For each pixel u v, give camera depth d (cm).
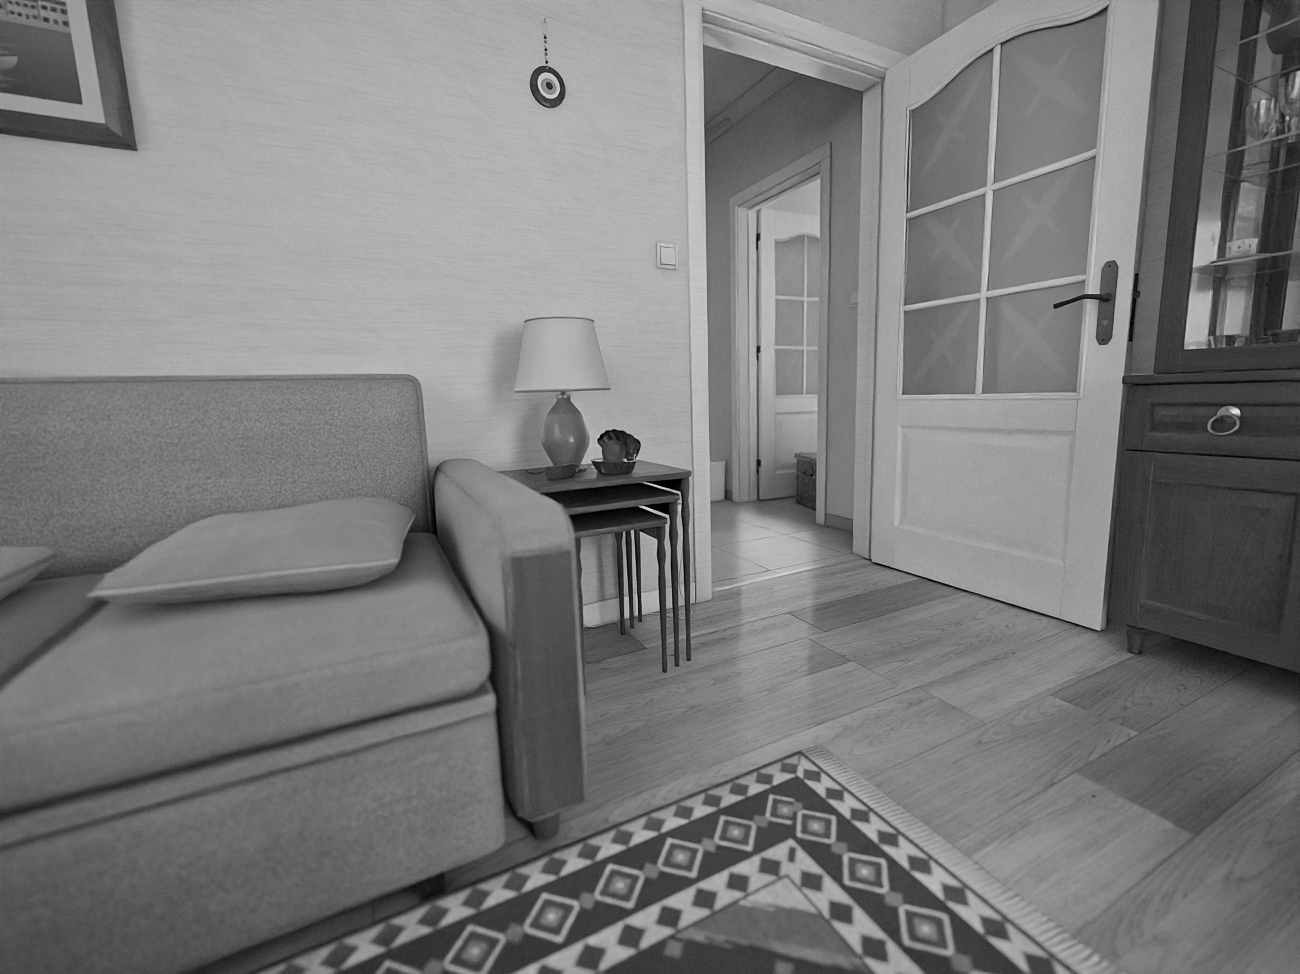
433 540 140.1
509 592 87.7
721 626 191.0
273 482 133.5
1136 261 161.2
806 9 205.8
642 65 180.2
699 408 203.6
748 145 358.0
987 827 101.0
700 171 192.5
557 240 174.5
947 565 221.9
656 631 188.6
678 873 92.3
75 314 127.2
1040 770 115.4
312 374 137.2
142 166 129.3
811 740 127.6
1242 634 138.7
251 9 134.8
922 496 229.0
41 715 64.1
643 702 145.4
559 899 88.1
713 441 427.2
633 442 157.1
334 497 140.1
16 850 64.1
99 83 123.4
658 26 181.1
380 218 152.1
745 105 350.9
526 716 89.4
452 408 166.3
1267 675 149.4
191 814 71.1
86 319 128.1
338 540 97.5
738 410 394.3
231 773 72.4
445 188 158.5
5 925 64.1
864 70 224.9
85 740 64.4
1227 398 137.1
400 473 146.4
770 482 407.7
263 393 130.9
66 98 121.7
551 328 148.7
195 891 72.3
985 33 190.2
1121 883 88.9
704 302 199.6
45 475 115.2
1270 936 79.8
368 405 141.1
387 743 81.5
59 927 66.4
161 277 133.1
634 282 187.8
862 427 258.8
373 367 155.6
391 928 84.1
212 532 98.3
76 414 116.3
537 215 170.9
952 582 220.7
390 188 152.4
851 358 299.4
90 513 119.3
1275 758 116.9
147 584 87.5
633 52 178.4
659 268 191.3
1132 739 124.4
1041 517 189.5
